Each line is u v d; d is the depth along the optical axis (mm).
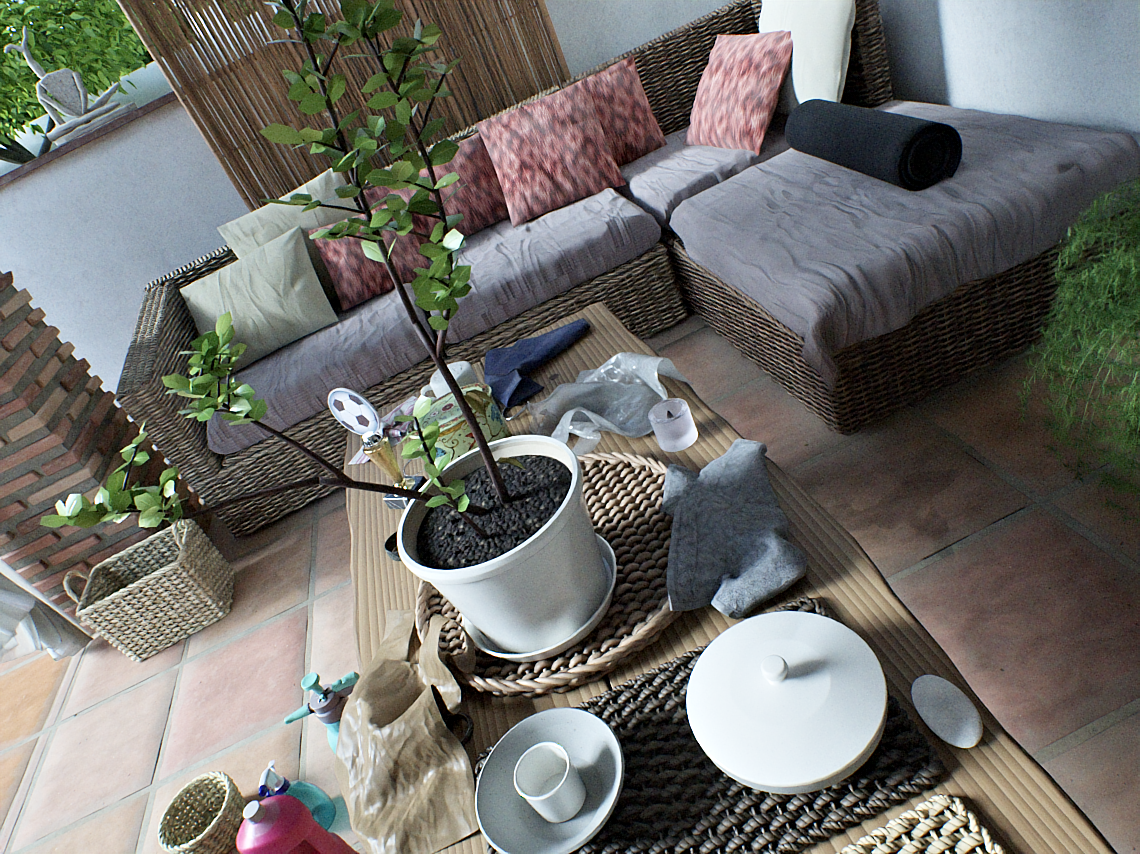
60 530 2280
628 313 2532
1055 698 1200
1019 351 1872
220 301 2619
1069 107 1911
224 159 2759
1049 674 1233
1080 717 1163
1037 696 1213
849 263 1659
